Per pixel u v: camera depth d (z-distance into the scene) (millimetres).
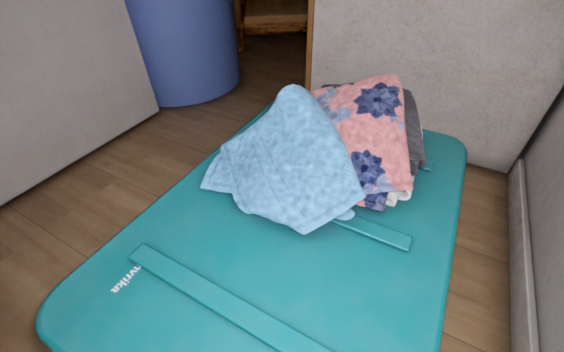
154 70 978
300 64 1343
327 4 742
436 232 364
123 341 278
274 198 369
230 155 451
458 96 718
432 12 646
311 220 353
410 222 376
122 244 360
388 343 272
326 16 760
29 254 613
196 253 348
